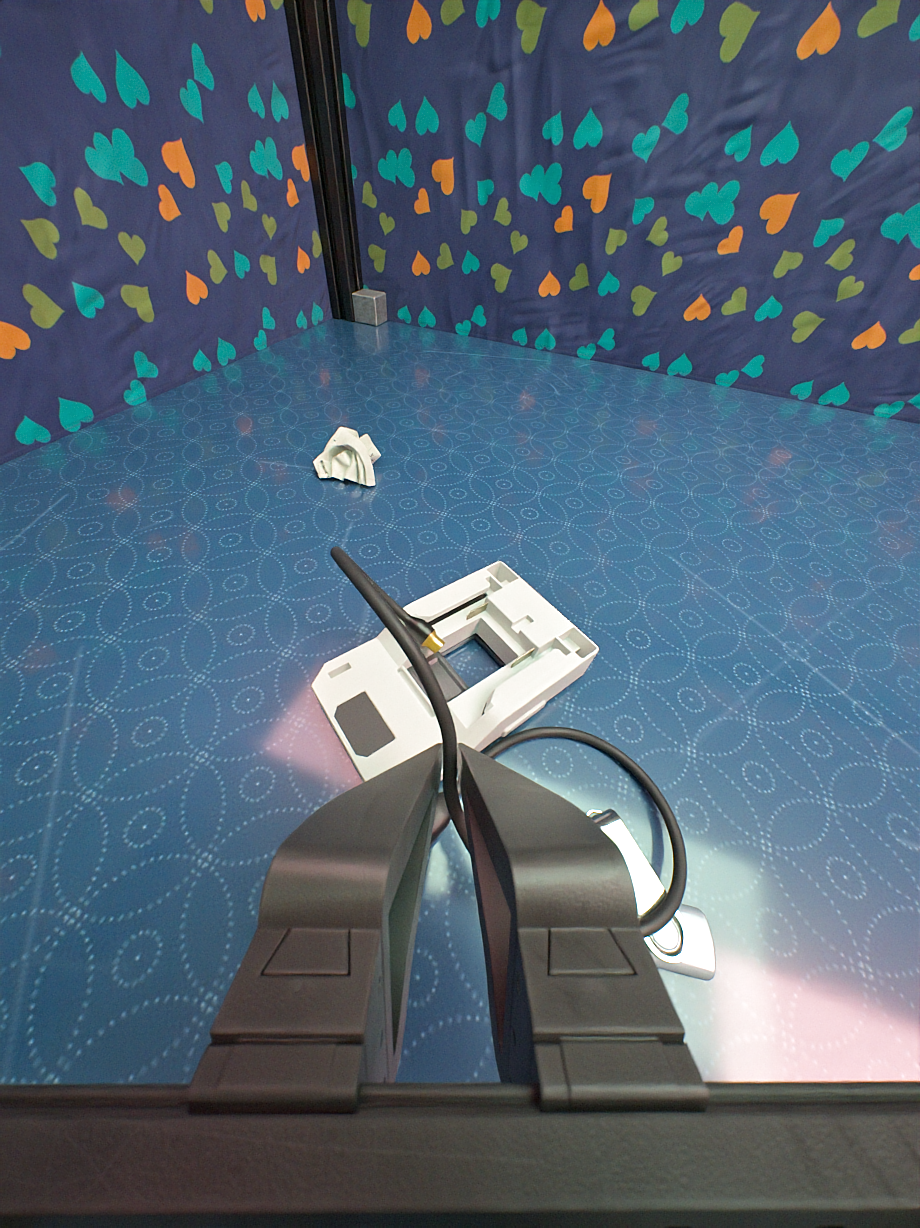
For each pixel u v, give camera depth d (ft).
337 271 1.861
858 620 0.854
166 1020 0.418
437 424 1.324
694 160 1.308
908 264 1.298
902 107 1.109
